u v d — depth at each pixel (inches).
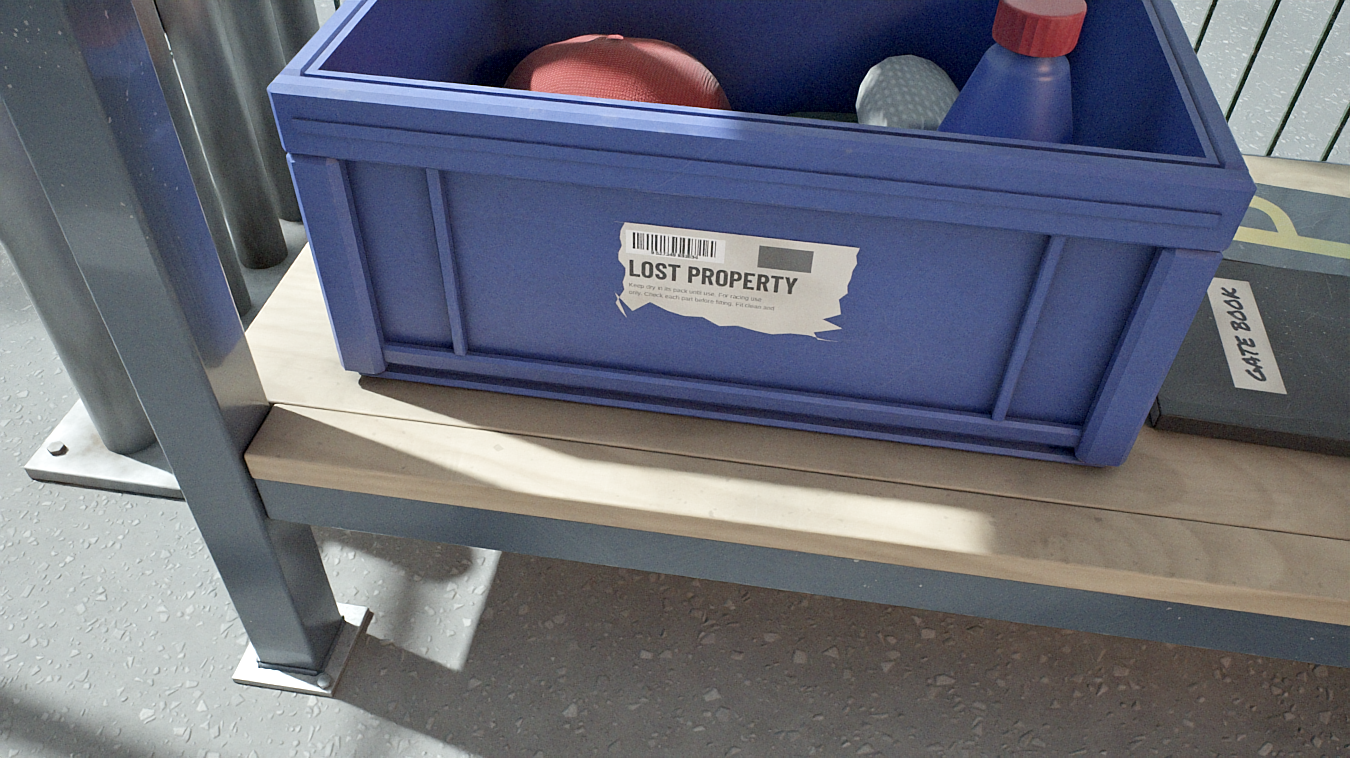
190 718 24.74
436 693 25.40
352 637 26.23
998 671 26.28
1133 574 18.84
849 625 27.13
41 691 25.14
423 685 25.54
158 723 24.63
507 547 21.16
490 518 20.59
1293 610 18.85
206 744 24.29
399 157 17.68
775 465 20.47
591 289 19.70
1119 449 19.83
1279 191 27.61
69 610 26.79
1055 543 19.24
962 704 25.59
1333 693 26.10
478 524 20.78
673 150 16.82
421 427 20.90
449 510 20.60
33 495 29.47
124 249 16.83
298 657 25.10
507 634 26.65
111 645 26.09
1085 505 19.96
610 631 26.80
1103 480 20.40
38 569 27.67
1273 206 27.05
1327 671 26.55
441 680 25.65
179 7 29.96
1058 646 26.86
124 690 25.22
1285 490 20.35
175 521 28.95
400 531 21.32
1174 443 21.18
